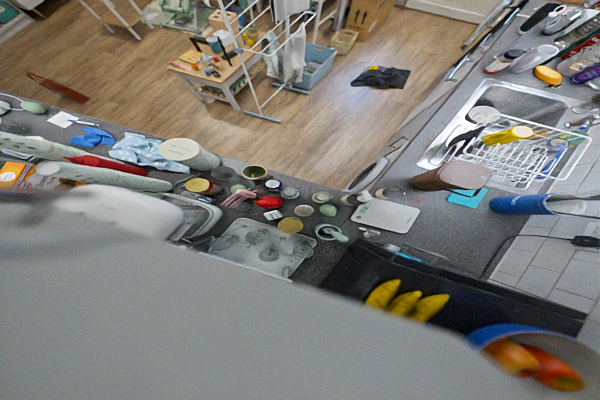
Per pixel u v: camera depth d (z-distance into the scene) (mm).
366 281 433
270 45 1060
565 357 343
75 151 573
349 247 680
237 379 62
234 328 84
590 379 321
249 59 1413
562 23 783
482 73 808
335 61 1873
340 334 104
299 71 1318
